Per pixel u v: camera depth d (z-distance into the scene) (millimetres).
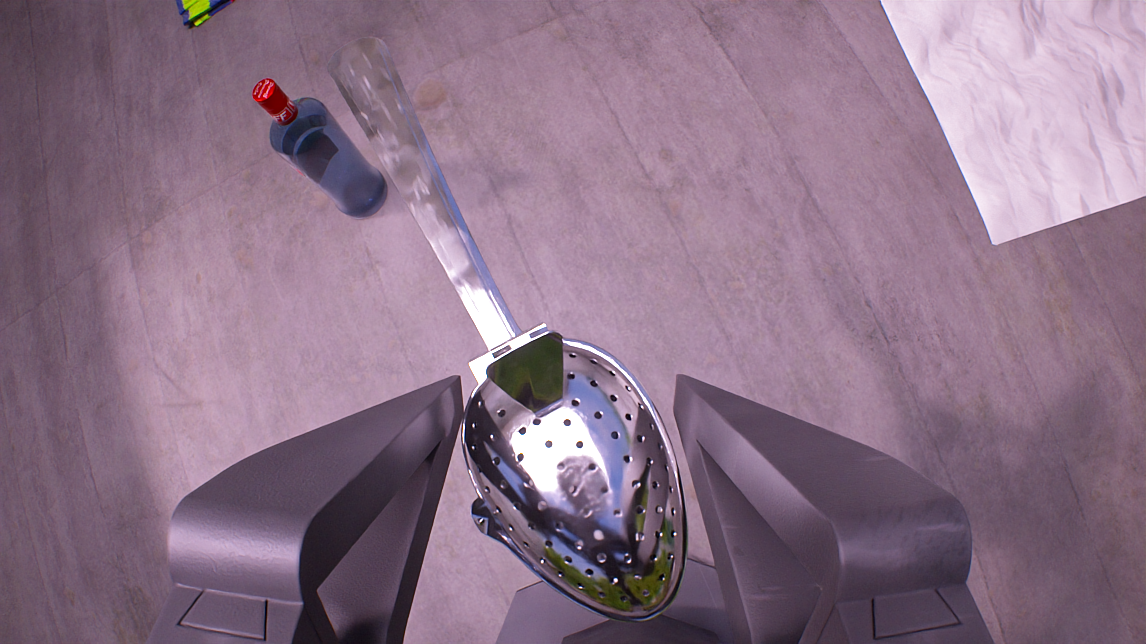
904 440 405
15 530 444
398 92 166
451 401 137
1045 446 394
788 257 433
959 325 415
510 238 450
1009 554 384
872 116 446
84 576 432
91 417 455
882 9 462
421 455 117
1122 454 386
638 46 469
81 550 436
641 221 445
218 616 67
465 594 411
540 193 454
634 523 125
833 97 451
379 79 167
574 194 452
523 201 454
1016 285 416
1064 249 416
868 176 438
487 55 477
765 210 439
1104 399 394
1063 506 385
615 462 127
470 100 471
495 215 454
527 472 126
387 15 493
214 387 449
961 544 70
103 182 493
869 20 460
